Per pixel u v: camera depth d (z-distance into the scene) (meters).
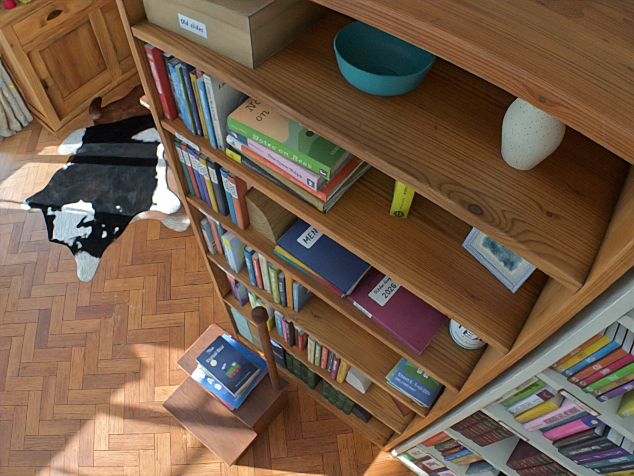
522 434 0.918
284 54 0.734
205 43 0.738
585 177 0.606
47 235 2.562
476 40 0.392
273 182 0.904
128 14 0.769
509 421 0.934
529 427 0.901
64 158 2.882
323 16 0.784
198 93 0.858
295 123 0.817
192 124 0.944
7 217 2.630
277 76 0.703
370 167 0.930
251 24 0.637
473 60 0.396
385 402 1.615
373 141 0.631
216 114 0.858
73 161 2.856
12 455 1.897
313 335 1.378
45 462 1.892
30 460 1.891
